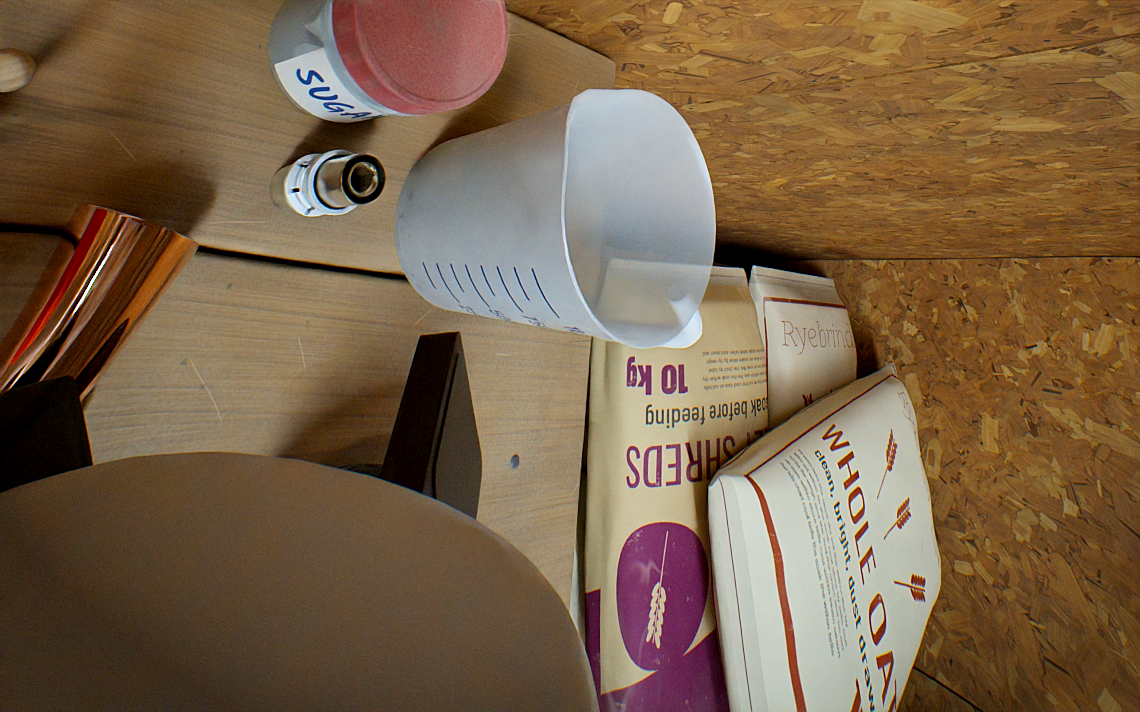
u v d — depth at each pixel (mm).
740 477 993
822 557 993
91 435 284
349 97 341
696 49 563
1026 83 574
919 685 1403
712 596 1007
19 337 252
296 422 339
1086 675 1292
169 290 312
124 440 291
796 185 1004
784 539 966
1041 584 1335
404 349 390
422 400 68
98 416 286
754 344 1269
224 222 335
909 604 1150
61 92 298
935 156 802
